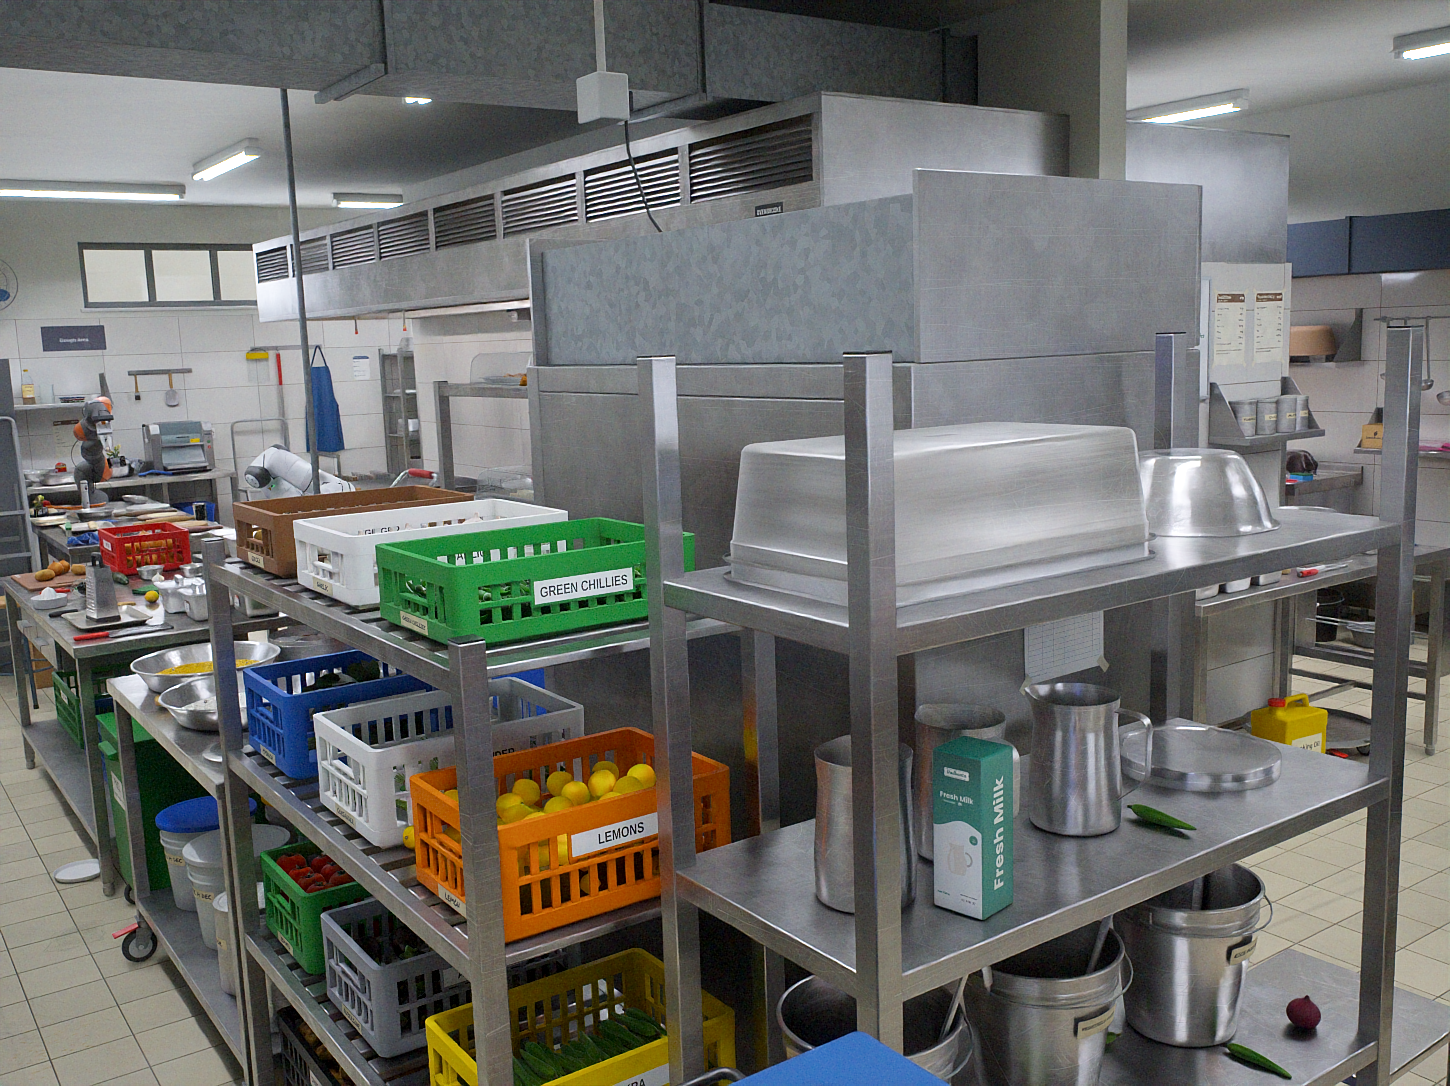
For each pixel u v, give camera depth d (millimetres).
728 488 2543
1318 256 7505
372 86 4235
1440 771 5171
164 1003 3683
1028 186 2198
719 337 2595
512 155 8654
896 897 1463
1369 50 6253
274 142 7801
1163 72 6618
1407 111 7321
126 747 3842
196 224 10928
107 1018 3611
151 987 3780
